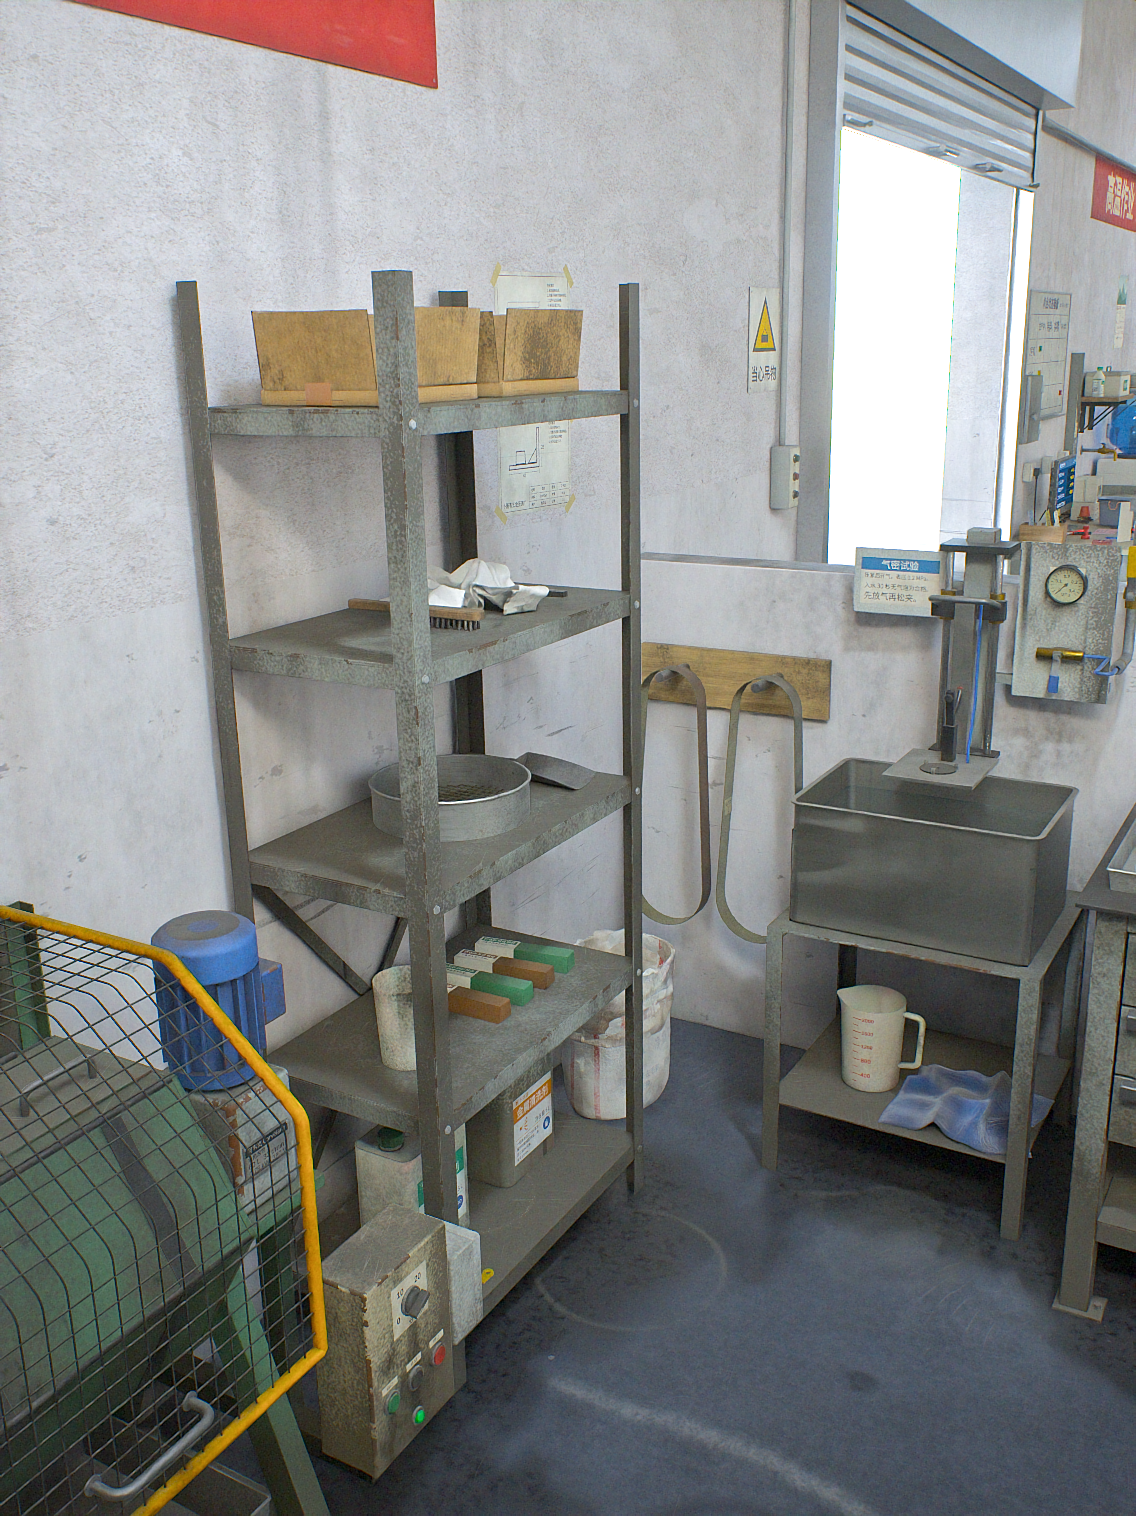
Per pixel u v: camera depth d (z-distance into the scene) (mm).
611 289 3174
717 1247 2732
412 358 1903
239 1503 1896
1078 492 7327
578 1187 2728
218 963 1827
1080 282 7439
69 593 1973
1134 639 2770
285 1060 2419
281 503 2325
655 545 3529
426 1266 1970
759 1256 2703
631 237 3223
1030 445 6926
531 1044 2457
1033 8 5120
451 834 2353
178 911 2240
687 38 3332
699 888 3517
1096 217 7557
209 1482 1921
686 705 3401
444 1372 2051
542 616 2361
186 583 2164
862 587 3021
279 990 1971
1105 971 2340
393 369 1888
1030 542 2820
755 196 3777
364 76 2367
